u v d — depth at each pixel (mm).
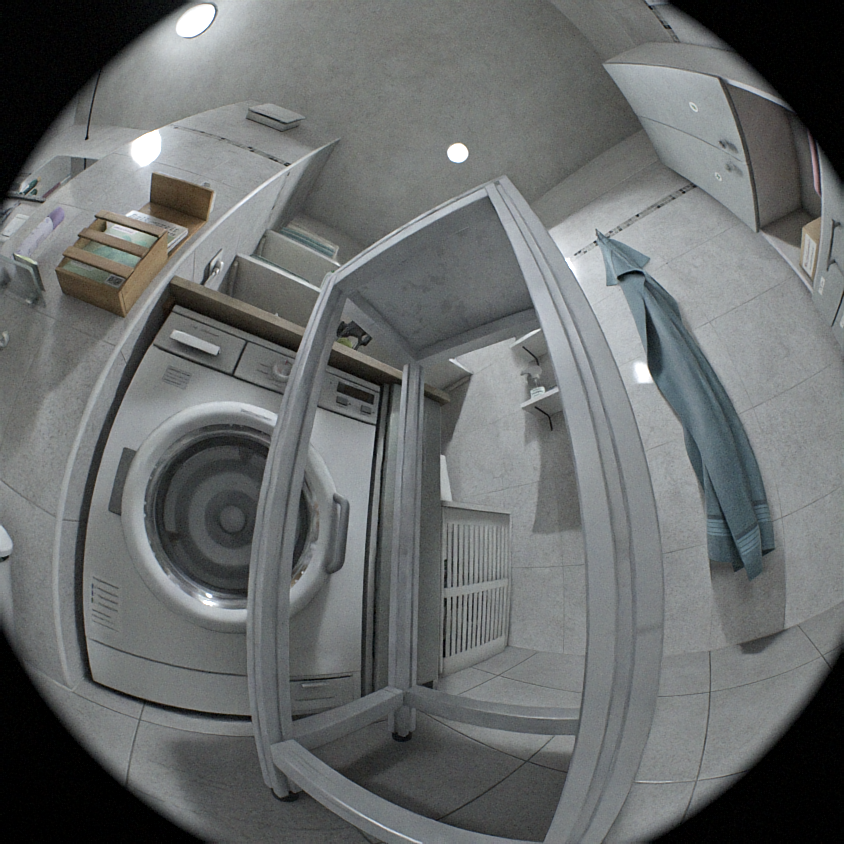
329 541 487
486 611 843
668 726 148
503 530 972
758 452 397
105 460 271
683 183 626
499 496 1141
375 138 1169
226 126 571
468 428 1432
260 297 1007
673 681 276
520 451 1128
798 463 270
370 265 422
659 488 640
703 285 601
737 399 481
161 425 347
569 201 1253
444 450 1534
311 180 1259
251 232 830
